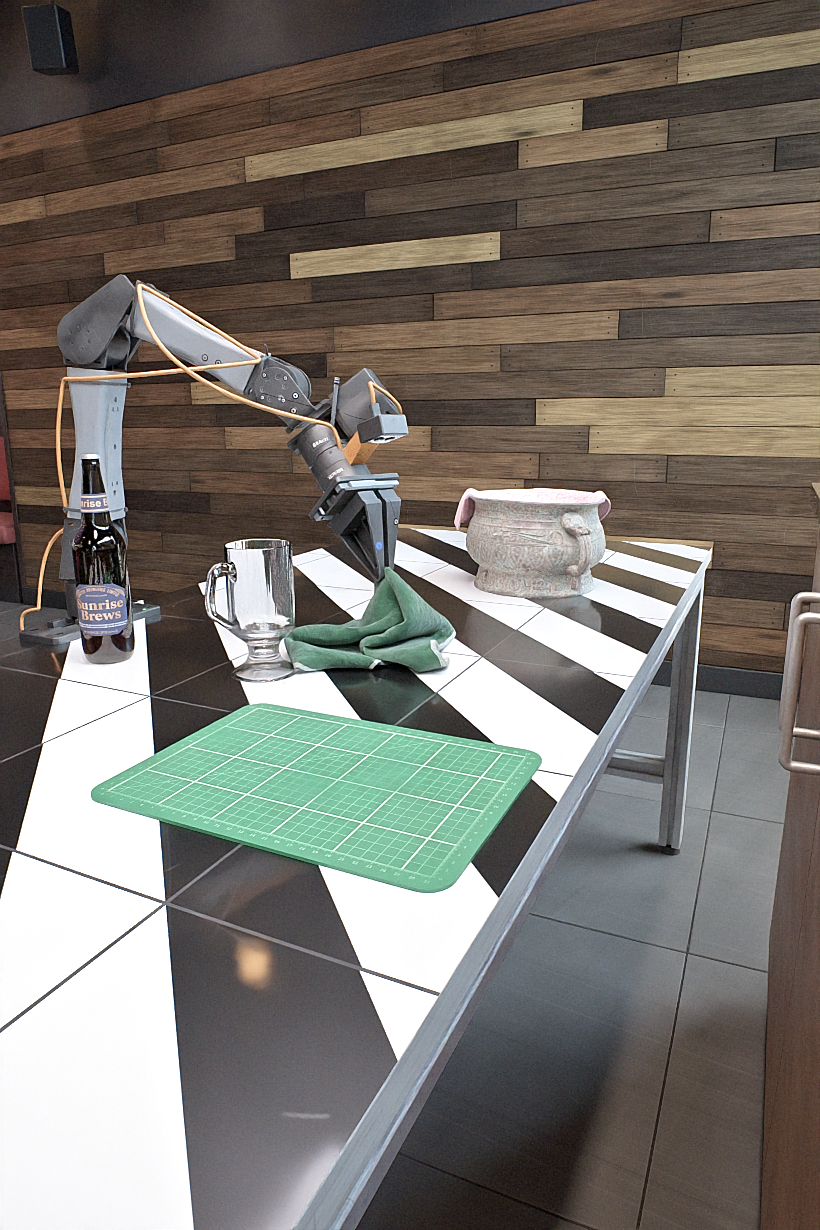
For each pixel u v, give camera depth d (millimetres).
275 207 3176
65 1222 269
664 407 2733
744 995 1360
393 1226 968
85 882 476
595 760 691
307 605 1178
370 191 2998
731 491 2702
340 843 515
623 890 1674
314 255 3153
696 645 1677
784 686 825
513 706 763
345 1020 365
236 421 3489
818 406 2534
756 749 2374
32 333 3881
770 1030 1074
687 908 1608
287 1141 302
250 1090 326
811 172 2394
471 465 3077
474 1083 1186
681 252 2601
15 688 823
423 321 3028
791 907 973
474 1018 1319
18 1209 273
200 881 477
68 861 499
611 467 2854
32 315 3857
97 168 3498
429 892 464
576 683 827
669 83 2502
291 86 3032
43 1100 320
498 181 2794
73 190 3586
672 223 2590
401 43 2821
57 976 394
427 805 565
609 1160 1054
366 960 407
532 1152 1069
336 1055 345
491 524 1216
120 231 3524
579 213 2703
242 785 597
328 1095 324
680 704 1730
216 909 450
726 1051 1238
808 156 2387
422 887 466
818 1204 495
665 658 2925
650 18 2480
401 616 917
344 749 661
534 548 1181
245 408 3454
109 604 883
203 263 3378
